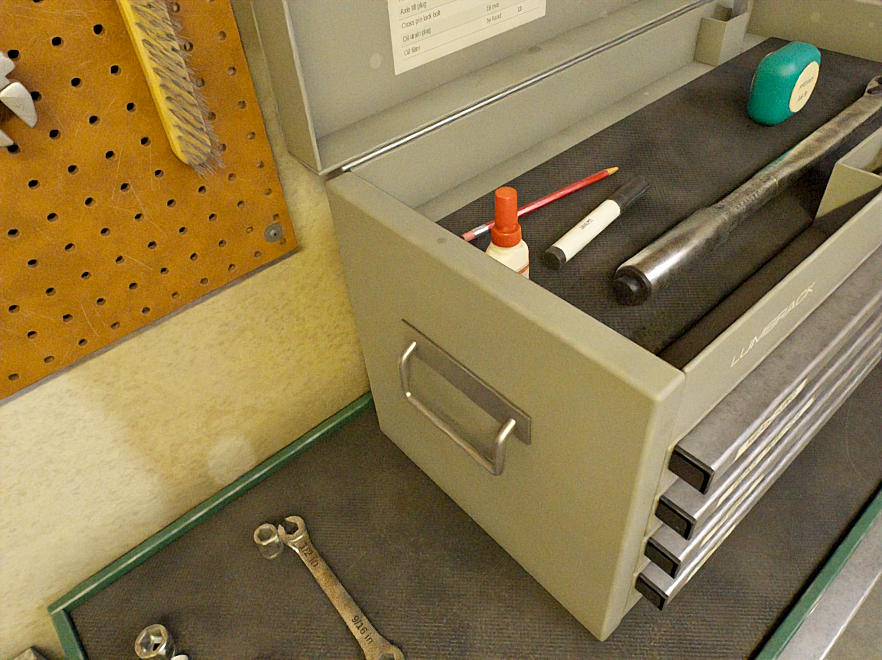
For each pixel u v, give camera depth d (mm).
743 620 543
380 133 540
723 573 573
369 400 740
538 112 630
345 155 517
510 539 576
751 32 823
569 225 540
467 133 579
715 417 402
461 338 455
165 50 408
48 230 438
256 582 598
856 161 504
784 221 523
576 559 491
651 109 683
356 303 578
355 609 566
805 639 583
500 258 441
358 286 554
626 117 674
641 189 548
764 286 470
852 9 725
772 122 626
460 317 441
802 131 627
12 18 370
